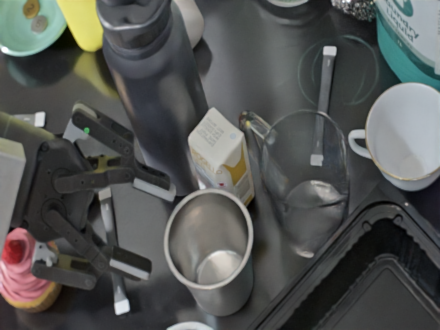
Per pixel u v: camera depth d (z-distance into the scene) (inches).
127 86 35.00
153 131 36.99
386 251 38.46
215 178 37.13
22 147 33.10
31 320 39.44
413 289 37.97
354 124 41.03
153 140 37.51
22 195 34.32
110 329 38.91
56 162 35.20
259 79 42.38
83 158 35.88
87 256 36.24
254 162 40.93
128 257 36.88
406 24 37.85
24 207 34.58
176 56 34.64
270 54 42.78
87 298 39.53
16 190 32.60
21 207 34.49
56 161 35.18
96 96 43.06
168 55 34.36
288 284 36.69
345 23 42.92
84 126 34.88
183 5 41.74
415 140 39.68
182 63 35.20
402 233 37.47
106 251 36.70
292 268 38.98
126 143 35.17
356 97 41.49
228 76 42.62
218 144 36.82
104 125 35.03
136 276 36.82
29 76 43.91
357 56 42.23
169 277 39.46
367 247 37.85
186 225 37.59
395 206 37.61
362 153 39.37
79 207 35.73
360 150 39.33
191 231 37.99
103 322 39.06
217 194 37.00
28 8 44.67
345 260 37.28
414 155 39.87
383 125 38.99
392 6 38.11
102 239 37.12
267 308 36.44
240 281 36.72
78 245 35.87
